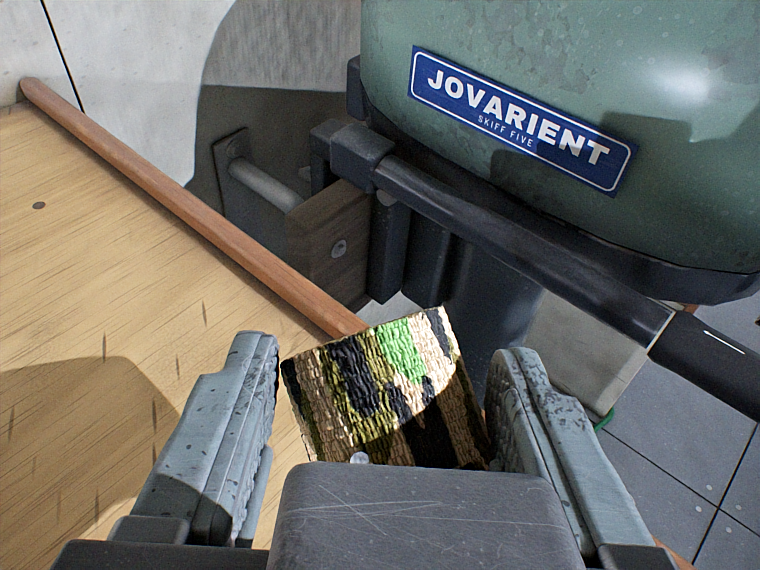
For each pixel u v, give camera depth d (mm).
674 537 1160
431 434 146
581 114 348
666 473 1252
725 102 305
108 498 246
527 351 153
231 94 607
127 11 475
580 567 55
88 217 362
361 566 53
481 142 412
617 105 334
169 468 105
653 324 357
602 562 93
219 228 338
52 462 256
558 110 353
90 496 247
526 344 1368
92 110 498
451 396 151
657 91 318
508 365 147
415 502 61
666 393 1389
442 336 158
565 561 55
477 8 364
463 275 665
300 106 699
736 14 295
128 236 353
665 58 309
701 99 309
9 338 299
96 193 378
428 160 464
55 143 412
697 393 1393
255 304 322
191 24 527
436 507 60
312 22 640
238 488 105
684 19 303
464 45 380
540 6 337
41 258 337
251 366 139
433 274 678
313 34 651
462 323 723
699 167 327
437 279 682
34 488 248
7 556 229
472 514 60
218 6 538
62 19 440
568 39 335
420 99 424
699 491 1228
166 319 312
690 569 223
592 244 402
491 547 56
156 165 582
